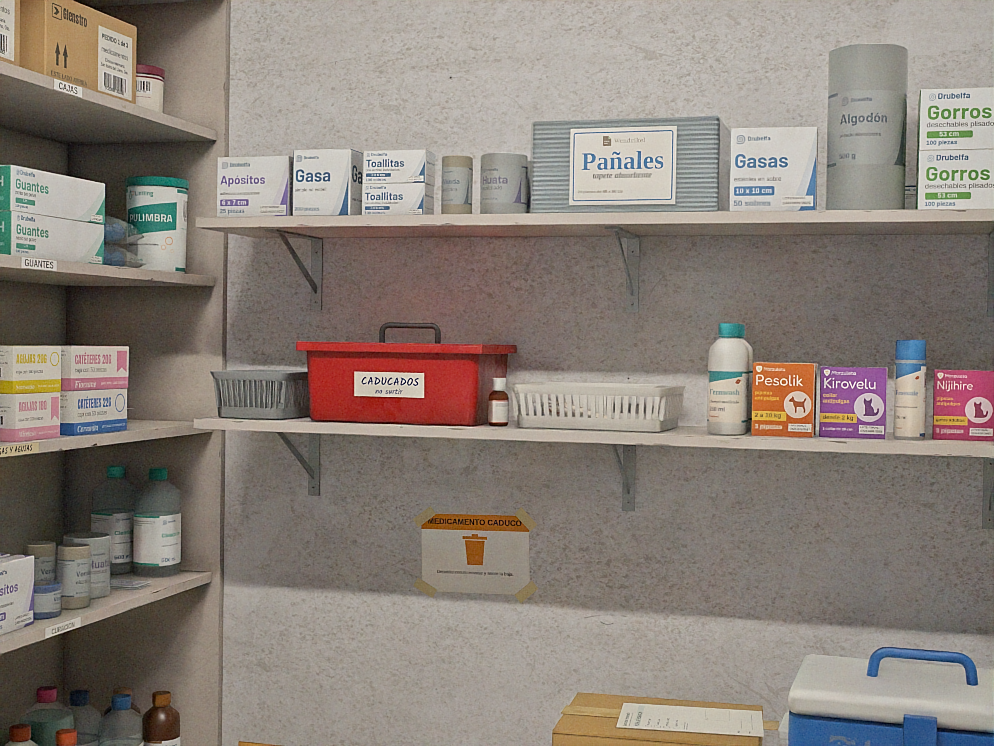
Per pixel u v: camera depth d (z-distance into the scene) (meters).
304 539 2.529
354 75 2.487
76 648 2.641
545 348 2.398
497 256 2.419
